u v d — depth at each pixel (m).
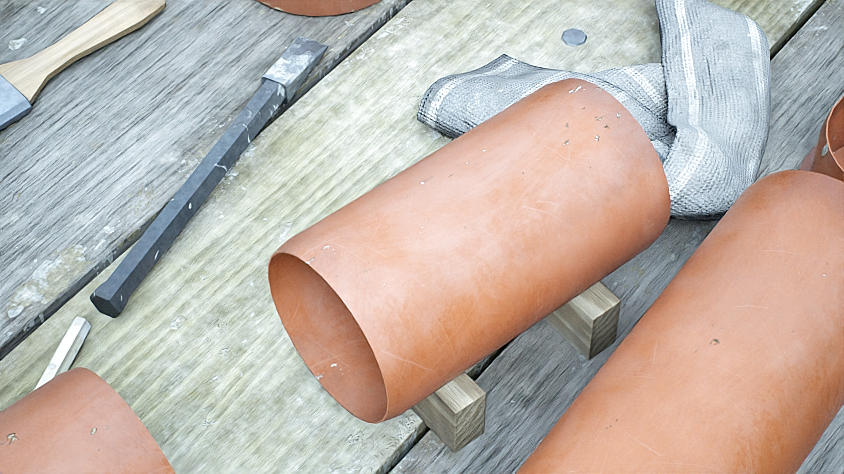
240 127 1.104
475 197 0.915
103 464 0.817
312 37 1.182
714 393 0.836
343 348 0.980
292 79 1.133
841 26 1.187
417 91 1.149
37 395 0.848
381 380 0.969
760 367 0.850
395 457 0.978
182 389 0.999
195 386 1.000
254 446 0.974
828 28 1.186
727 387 0.839
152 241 1.045
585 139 0.943
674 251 1.062
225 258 1.060
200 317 1.032
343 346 0.980
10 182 1.100
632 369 0.855
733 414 0.833
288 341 1.020
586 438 0.827
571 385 1.000
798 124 1.129
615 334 1.012
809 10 1.206
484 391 0.949
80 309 1.036
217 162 1.085
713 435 0.825
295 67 1.140
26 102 1.128
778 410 0.847
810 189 0.918
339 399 0.961
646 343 0.867
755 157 1.084
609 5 1.201
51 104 1.143
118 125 1.131
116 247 1.068
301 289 0.970
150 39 1.182
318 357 0.975
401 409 0.911
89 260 1.059
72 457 0.815
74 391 0.841
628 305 1.036
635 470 0.808
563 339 1.020
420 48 1.175
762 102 1.105
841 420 0.983
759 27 1.136
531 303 0.930
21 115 1.128
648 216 0.960
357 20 1.192
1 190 1.096
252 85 1.153
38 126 1.131
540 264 0.923
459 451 0.972
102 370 1.007
